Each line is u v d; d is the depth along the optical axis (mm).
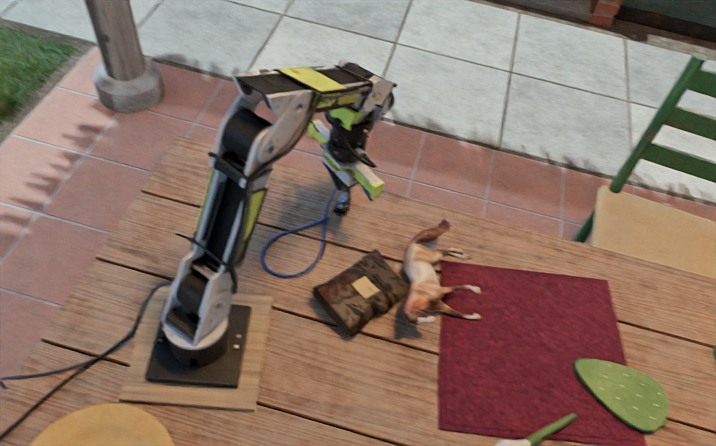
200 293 824
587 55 2940
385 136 2404
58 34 2563
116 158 2162
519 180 2341
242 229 755
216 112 2373
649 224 1643
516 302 1076
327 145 990
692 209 2356
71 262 1874
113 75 2231
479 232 1173
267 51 2657
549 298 1090
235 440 872
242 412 898
